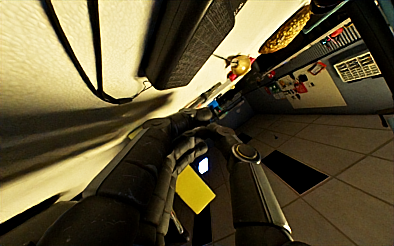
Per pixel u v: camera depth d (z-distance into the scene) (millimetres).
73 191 191
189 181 153
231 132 120
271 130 3243
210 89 284
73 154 82
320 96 2024
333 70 1582
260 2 77
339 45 1330
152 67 53
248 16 85
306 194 1294
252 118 5442
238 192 59
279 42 208
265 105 4230
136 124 133
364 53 1121
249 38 137
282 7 115
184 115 94
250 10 79
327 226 949
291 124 2772
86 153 98
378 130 1269
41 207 120
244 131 4754
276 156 2236
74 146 74
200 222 2074
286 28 185
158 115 171
